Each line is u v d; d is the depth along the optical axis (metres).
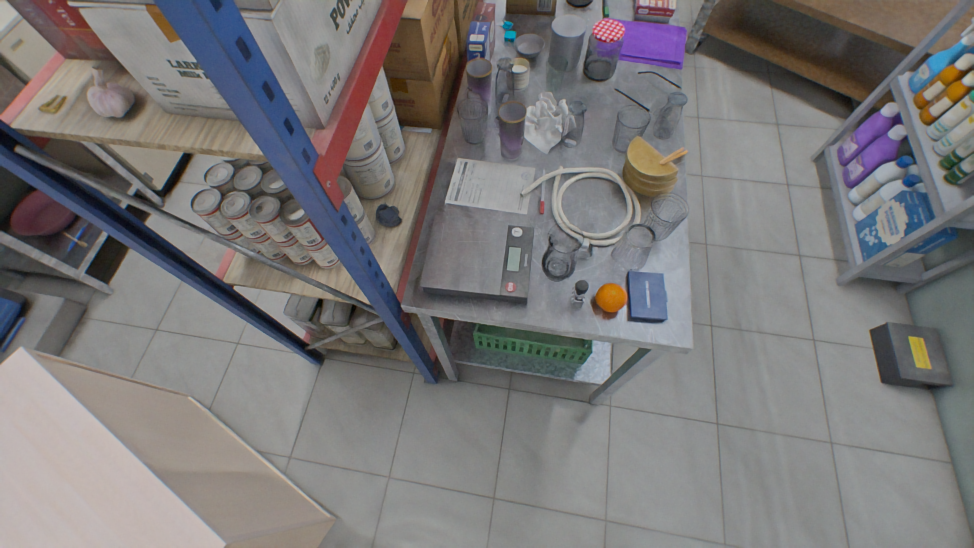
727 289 1.839
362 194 1.231
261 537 1.018
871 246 1.699
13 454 0.985
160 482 0.942
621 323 0.914
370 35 0.704
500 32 1.352
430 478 1.576
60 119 0.655
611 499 1.516
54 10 0.635
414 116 1.325
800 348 1.713
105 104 0.618
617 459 1.571
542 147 1.135
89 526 0.911
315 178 0.580
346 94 0.646
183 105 0.621
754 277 1.857
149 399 1.383
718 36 2.301
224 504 1.057
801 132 2.192
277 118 0.481
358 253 0.760
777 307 1.793
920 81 1.578
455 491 1.553
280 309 1.908
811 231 1.940
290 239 1.063
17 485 0.955
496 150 1.141
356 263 0.776
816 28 2.288
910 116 1.568
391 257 1.164
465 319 0.964
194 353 1.838
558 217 1.025
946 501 1.461
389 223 1.200
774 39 2.268
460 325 1.619
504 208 1.058
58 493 0.943
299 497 1.463
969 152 1.372
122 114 0.637
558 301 0.943
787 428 1.587
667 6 1.291
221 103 0.602
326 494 1.571
